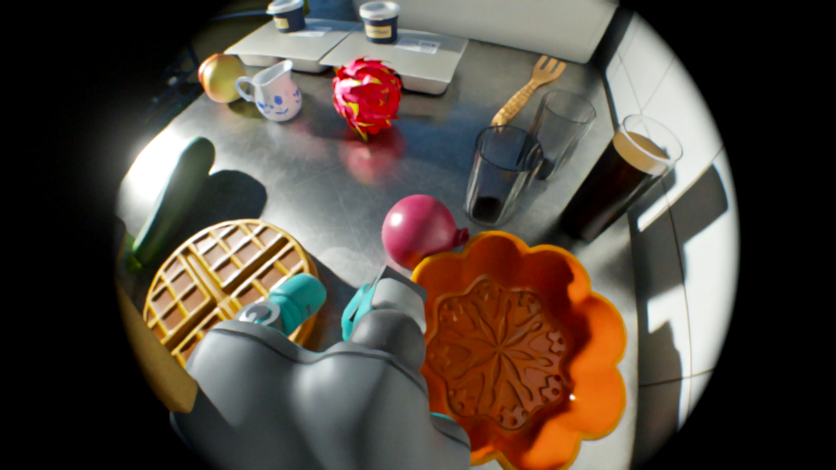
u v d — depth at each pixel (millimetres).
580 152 404
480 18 536
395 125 414
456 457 77
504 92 475
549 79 497
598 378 211
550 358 247
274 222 319
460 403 228
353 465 56
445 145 396
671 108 310
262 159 371
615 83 505
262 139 392
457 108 443
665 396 220
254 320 127
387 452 58
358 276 289
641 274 316
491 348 251
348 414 59
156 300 227
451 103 449
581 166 388
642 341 281
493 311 270
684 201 266
